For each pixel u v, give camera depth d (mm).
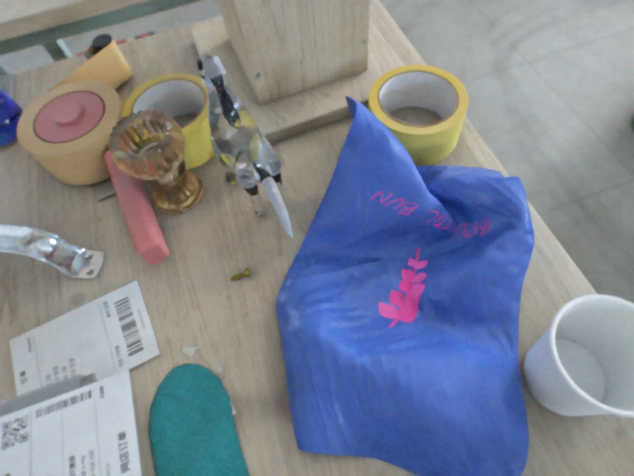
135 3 608
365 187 369
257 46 413
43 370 360
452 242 386
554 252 382
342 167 373
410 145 413
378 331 339
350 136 359
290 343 331
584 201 1271
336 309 347
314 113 463
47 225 436
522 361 338
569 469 300
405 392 296
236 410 334
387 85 440
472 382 302
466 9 1763
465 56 1622
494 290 349
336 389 310
